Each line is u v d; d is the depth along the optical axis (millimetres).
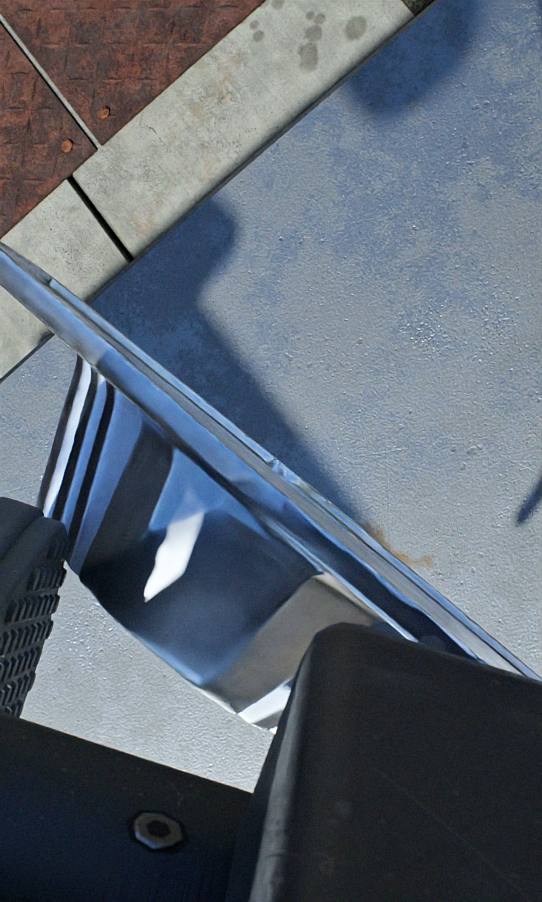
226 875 84
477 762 67
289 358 381
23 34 1410
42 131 1392
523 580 355
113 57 1370
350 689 70
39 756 89
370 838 57
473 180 367
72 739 93
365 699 70
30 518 140
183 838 86
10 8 1418
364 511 370
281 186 386
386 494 369
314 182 383
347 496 373
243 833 79
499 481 359
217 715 381
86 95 1377
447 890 55
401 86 377
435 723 69
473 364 364
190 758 382
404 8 1272
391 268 373
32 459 406
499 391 361
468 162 368
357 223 378
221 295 390
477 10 371
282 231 385
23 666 146
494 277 363
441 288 368
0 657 129
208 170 1327
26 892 76
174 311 395
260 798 75
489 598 357
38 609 143
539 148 362
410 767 64
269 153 388
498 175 365
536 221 361
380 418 371
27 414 409
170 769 93
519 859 59
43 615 149
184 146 1338
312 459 377
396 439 369
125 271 402
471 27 371
